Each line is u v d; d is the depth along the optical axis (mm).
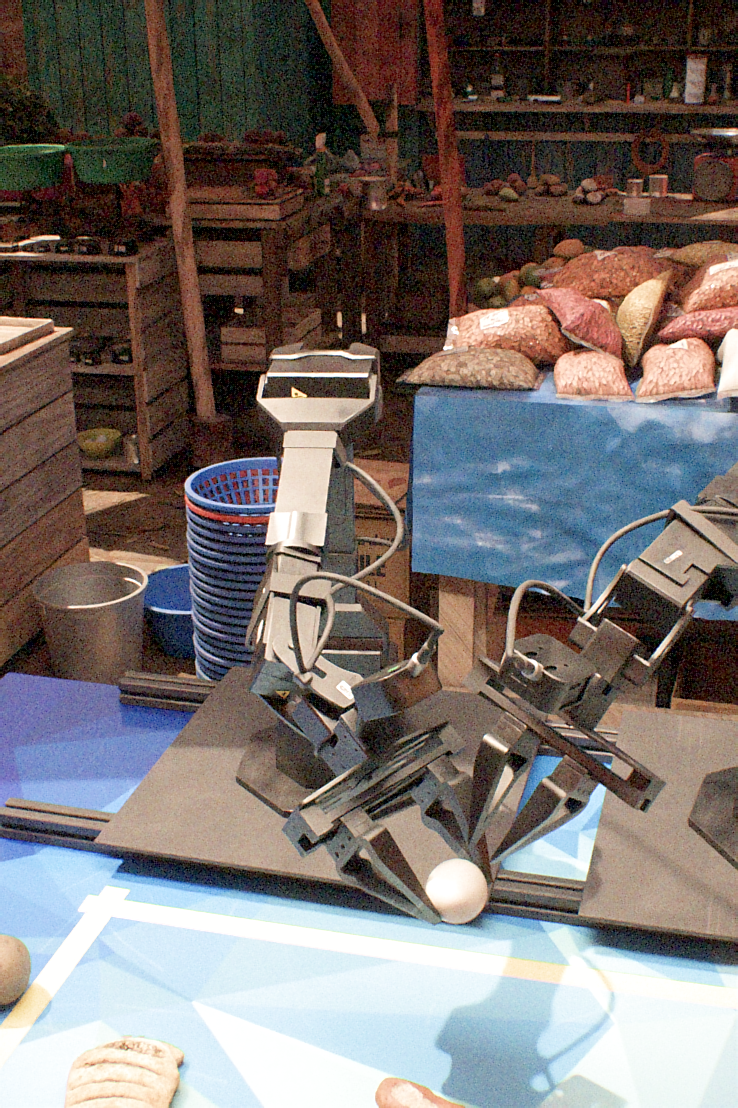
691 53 9559
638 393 2544
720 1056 1101
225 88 7300
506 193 5675
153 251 4608
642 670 923
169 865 1358
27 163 4577
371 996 1177
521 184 5822
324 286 5406
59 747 1572
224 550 2969
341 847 959
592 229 8173
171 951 1237
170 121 4520
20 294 4998
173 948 1240
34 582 3275
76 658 3215
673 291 2981
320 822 942
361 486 3335
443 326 5800
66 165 4882
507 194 5672
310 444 1170
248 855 1309
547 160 8093
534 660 867
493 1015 1152
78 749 1568
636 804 911
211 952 1235
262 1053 1115
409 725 1514
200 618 3090
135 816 1374
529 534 2597
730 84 9455
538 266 3829
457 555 2646
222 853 1313
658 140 7881
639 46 9470
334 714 1007
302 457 1162
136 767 1530
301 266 4945
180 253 4657
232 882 1331
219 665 3100
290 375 1215
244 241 5342
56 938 1255
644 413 2494
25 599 3253
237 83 7274
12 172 4589
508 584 2628
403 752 1017
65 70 7480
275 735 1499
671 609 939
